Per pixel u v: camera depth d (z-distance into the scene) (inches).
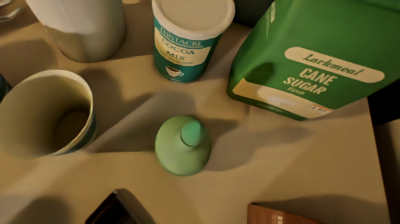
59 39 10.50
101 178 9.38
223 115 11.50
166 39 9.12
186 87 12.17
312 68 7.83
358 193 10.10
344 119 12.09
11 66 11.78
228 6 9.02
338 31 6.69
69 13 8.74
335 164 10.71
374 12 6.36
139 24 14.32
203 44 8.83
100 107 11.06
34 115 8.84
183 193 9.39
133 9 15.00
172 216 8.91
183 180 9.66
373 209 9.80
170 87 12.07
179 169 8.04
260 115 11.71
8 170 9.20
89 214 8.67
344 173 10.52
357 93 8.10
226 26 8.37
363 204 9.87
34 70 11.79
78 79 8.26
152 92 11.79
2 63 11.82
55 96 9.34
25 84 7.91
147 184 9.43
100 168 9.58
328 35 6.78
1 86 8.84
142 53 13.10
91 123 8.16
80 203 8.84
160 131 8.82
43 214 8.53
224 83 12.56
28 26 13.32
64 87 9.08
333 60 7.30
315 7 6.58
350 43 6.74
